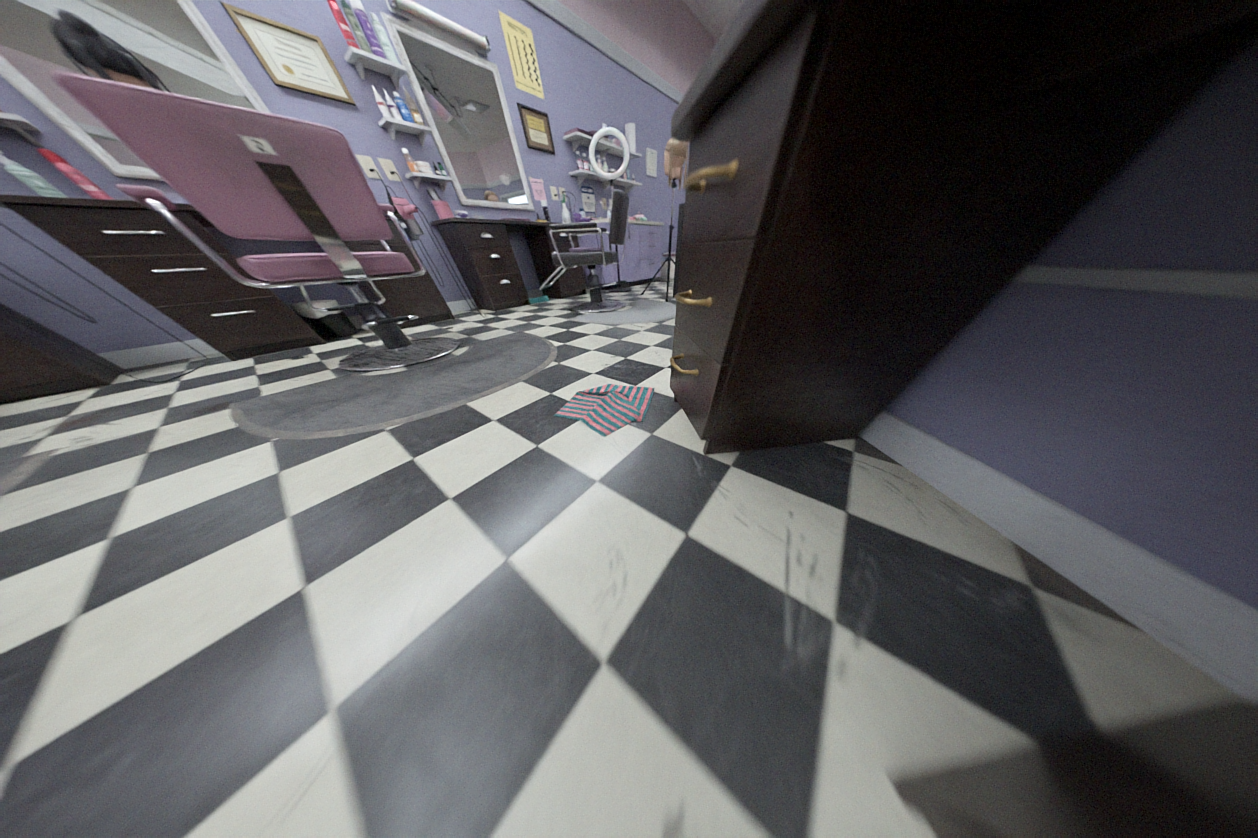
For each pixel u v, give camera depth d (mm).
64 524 535
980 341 452
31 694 321
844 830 229
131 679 329
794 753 264
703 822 234
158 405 985
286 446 736
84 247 1017
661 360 1199
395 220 1081
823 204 283
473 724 288
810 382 495
